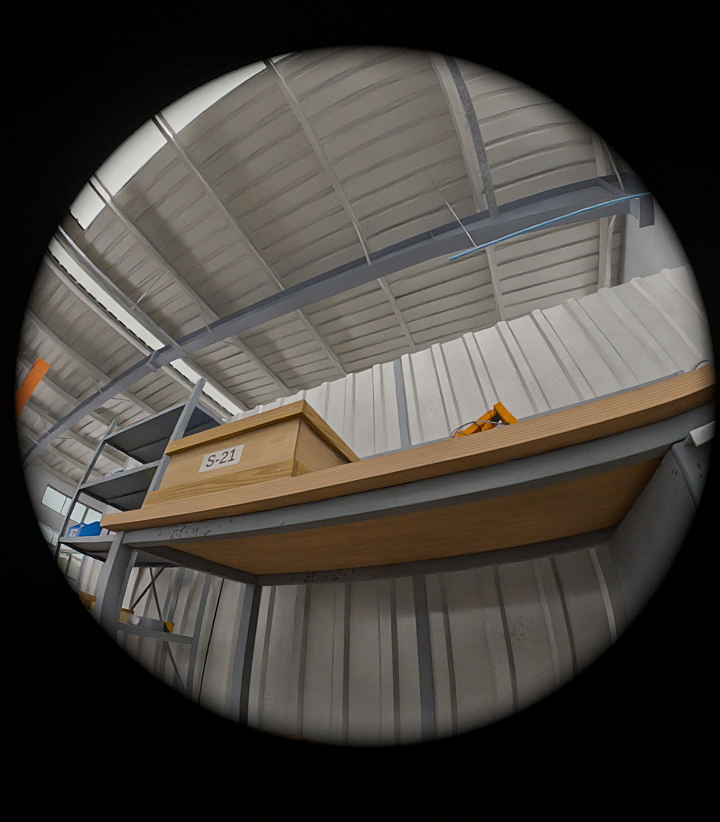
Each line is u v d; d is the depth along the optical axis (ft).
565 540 2.706
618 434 1.354
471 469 1.599
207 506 2.103
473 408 4.894
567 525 2.447
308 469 2.570
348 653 3.487
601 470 1.378
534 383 4.602
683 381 1.196
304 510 1.905
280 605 4.259
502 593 3.226
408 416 5.313
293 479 1.905
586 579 2.924
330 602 3.998
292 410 2.685
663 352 3.879
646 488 1.549
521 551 2.829
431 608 3.401
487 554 2.953
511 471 1.497
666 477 1.297
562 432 1.353
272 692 3.492
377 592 3.831
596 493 1.932
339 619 3.753
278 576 3.799
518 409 4.531
